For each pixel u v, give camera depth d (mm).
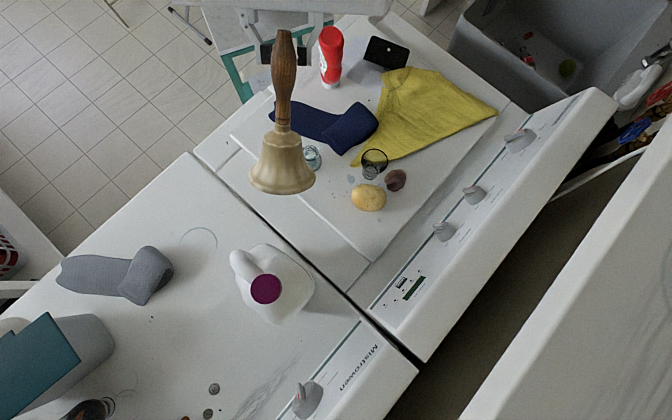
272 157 335
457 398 611
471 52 1020
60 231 1598
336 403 500
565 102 692
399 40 852
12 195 1632
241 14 272
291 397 637
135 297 658
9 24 1874
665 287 134
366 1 266
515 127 802
